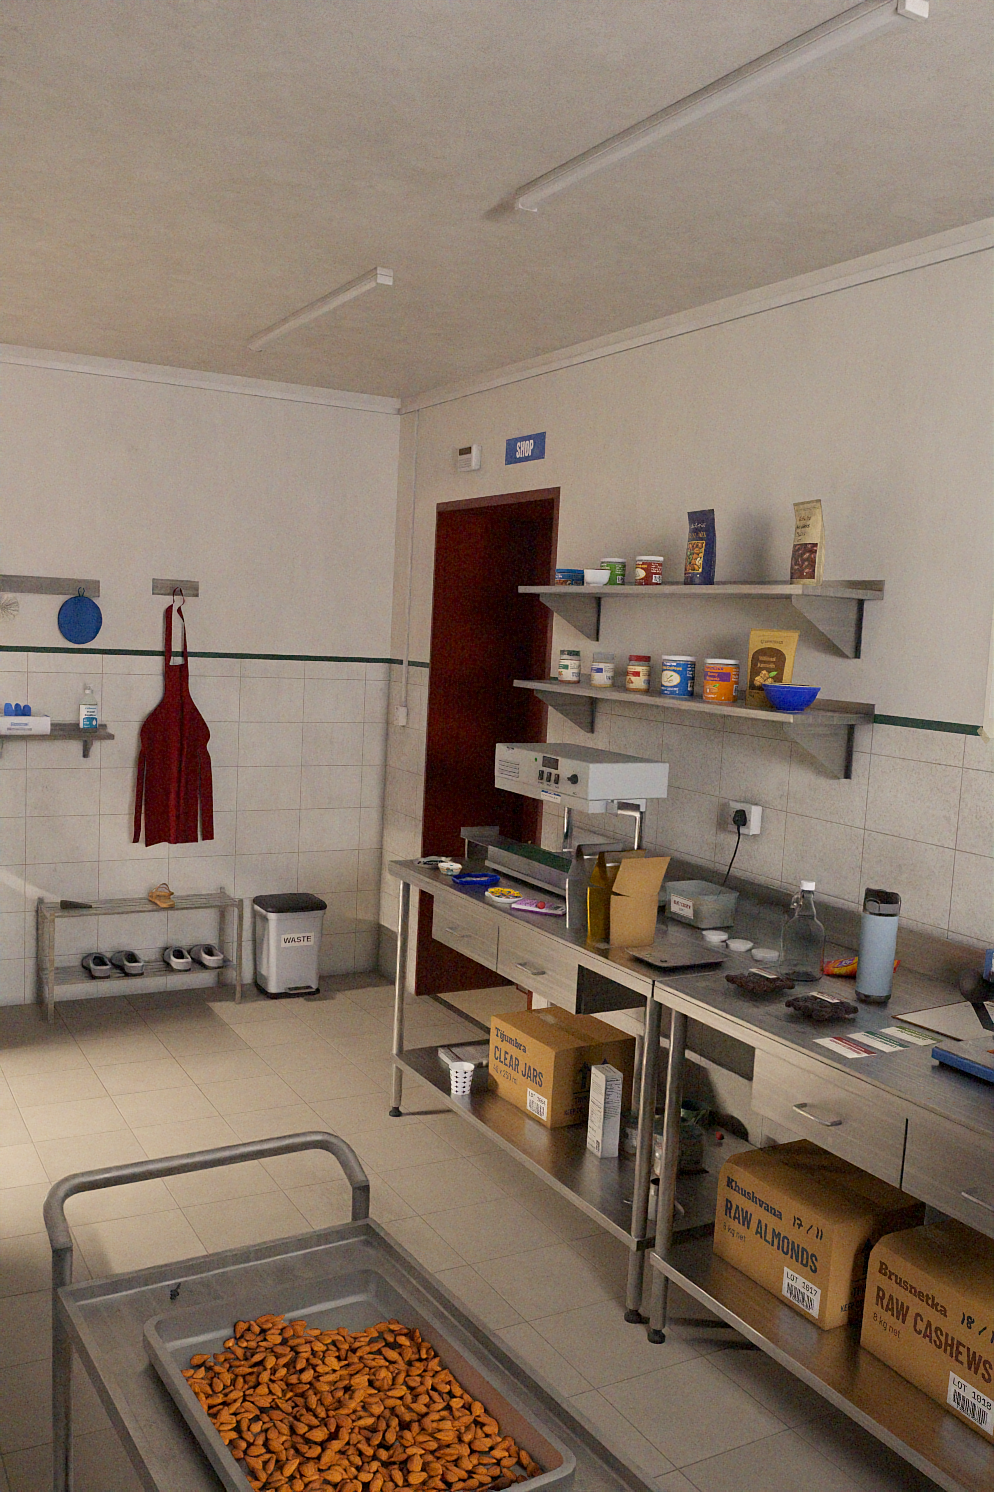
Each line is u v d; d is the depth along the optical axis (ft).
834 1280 8.678
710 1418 8.796
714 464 12.487
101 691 17.236
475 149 8.765
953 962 9.855
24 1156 12.440
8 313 14.411
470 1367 4.355
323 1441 4.032
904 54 6.964
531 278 11.988
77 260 12.064
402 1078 15.186
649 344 13.419
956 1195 7.084
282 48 7.308
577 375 14.657
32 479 16.484
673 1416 8.801
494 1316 10.001
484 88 7.742
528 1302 10.239
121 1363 4.432
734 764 12.250
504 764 13.221
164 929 18.049
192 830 17.956
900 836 10.405
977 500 9.696
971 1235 8.543
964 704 9.824
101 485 16.926
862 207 9.507
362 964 19.669
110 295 13.386
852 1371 8.211
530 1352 9.519
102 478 16.922
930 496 10.103
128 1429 3.972
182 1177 12.187
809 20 6.644
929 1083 7.565
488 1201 12.037
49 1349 9.196
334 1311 4.844
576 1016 13.063
